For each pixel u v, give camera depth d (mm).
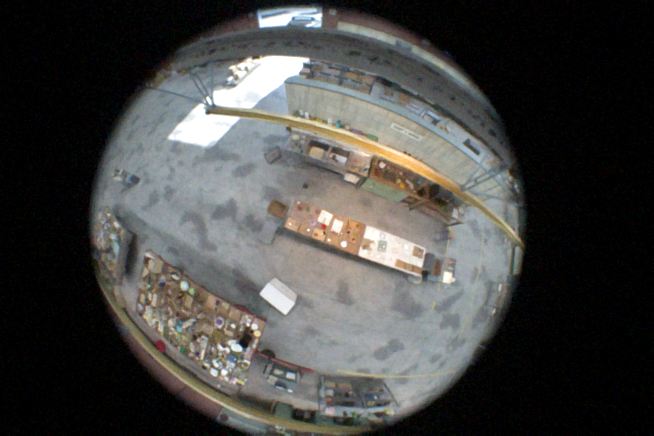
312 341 3686
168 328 2909
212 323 2909
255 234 4277
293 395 3254
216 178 4637
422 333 3631
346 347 3636
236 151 4837
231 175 4650
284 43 475
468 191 1745
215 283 3987
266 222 4114
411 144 2812
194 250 4170
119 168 4065
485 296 3724
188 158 4837
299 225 3578
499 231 4265
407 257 3420
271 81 5676
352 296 3942
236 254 4163
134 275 3916
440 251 4156
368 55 445
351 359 3547
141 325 3497
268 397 3209
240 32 443
